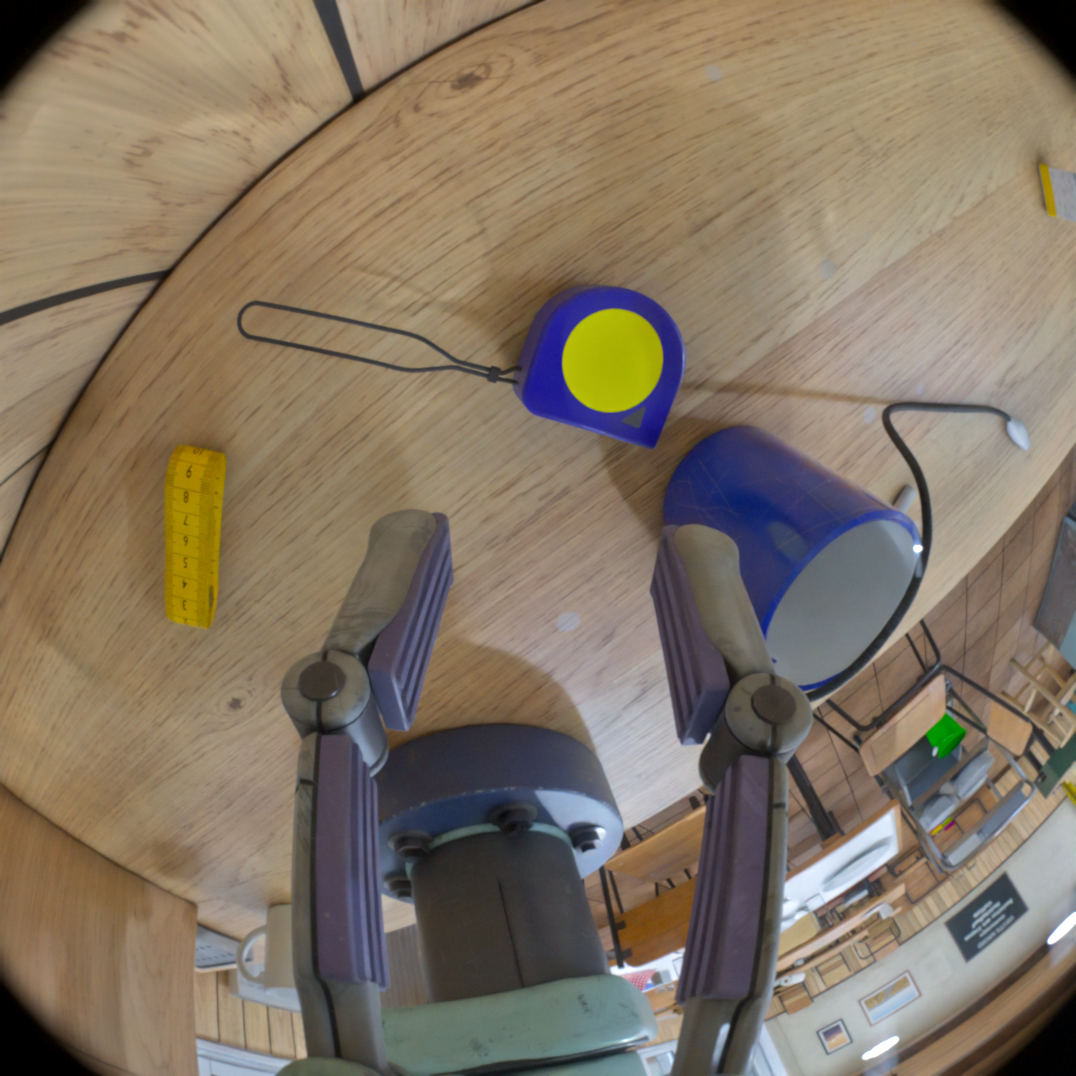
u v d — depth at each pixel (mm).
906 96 155
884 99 157
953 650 2177
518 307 187
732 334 210
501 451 214
